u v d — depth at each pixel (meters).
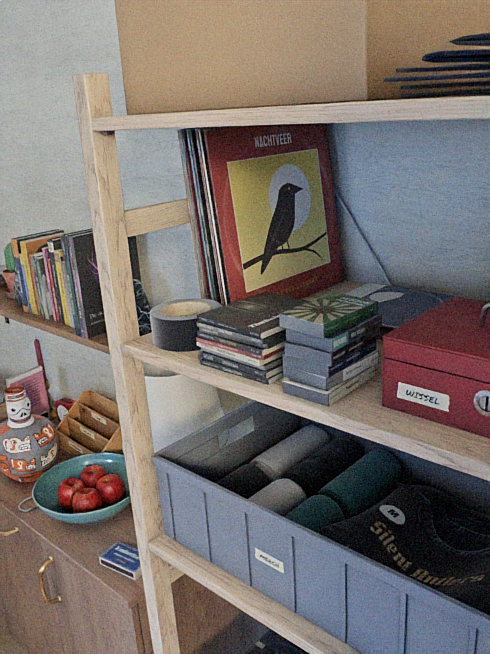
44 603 1.754
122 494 1.657
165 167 1.563
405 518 1.049
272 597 0.973
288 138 1.110
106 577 1.430
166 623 1.213
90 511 1.592
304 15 0.676
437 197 1.103
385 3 0.652
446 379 0.678
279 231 1.112
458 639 0.743
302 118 0.649
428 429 0.690
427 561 0.981
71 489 1.637
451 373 0.707
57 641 1.775
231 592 1.003
